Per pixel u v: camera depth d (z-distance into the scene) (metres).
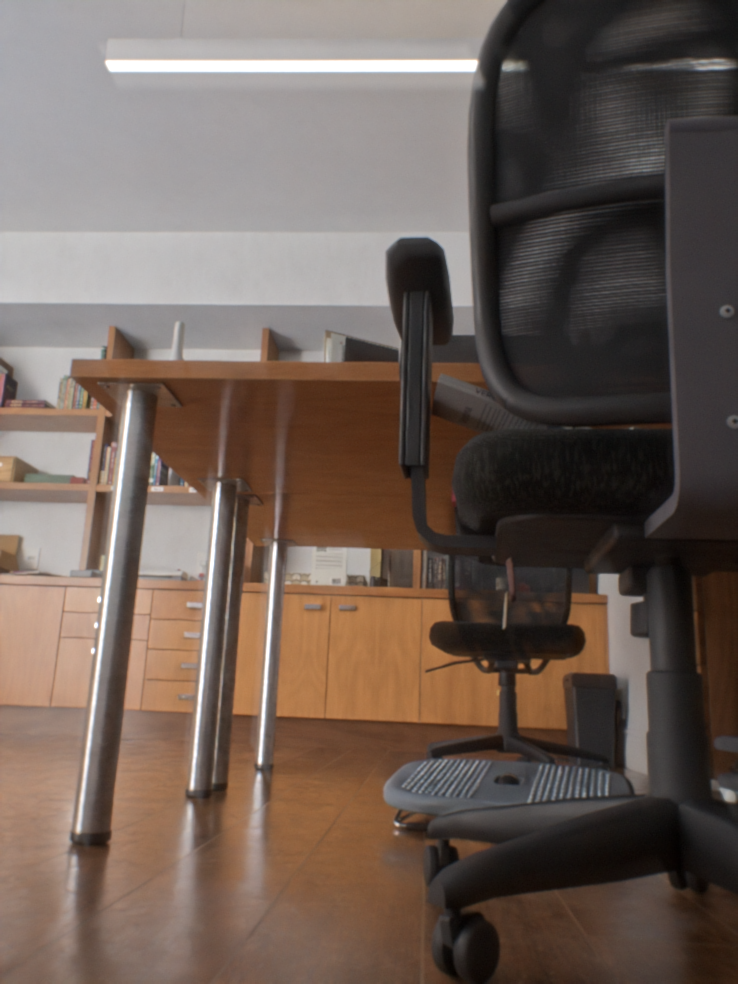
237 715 3.895
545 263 0.836
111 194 4.136
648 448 0.816
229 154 3.789
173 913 0.874
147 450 1.388
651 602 0.919
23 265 4.464
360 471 1.855
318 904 0.937
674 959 0.792
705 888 1.082
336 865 1.157
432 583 4.194
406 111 3.464
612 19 0.812
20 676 3.956
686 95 0.788
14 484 4.451
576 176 0.813
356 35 3.082
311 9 2.976
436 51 2.371
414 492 0.961
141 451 1.379
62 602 4.029
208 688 1.878
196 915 0.870
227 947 0.766
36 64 3.299
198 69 2.438
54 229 4.476
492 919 0.905
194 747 1.850
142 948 0.753
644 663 3.180
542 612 2.955
